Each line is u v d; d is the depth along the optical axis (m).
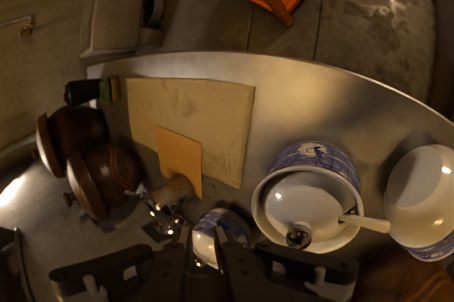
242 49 0.714
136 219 0.492
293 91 0.167
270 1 0.344
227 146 0.236
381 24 0.354
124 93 0.346
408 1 0.212
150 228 0.475
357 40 0.447
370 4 0.336
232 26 0.684
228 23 0.686
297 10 0.513
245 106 0.199
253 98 0.194
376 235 0.163
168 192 0.275
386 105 0.118
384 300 0.078
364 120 0.137
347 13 0.414
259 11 0.591
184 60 0.222
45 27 0.362
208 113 0.232
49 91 0.606
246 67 0.182
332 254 0.214
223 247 0.083
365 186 0.157
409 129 0.109
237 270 0.051
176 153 0.303
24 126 0.486
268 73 0.172
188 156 0.287
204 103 0.228
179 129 0.277
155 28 0.917
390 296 0.077
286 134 0.190
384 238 0.157
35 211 0.330
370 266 0.153
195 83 0.223
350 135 0.151
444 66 0.206
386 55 0.403
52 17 0.367
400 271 0.097
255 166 0.229
